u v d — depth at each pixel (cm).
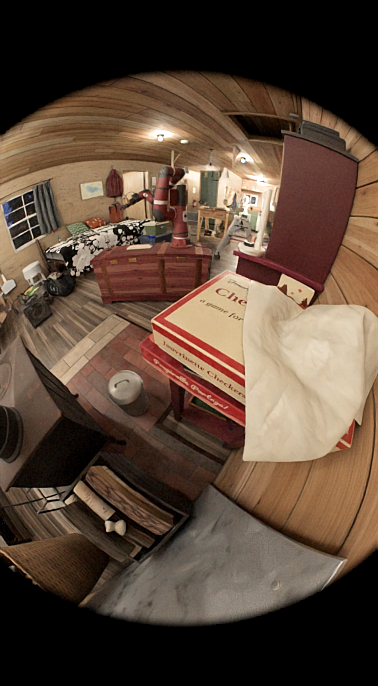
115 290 146.9
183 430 85.4
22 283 190.0
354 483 6.6
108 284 140.8
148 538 26.8
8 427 21.0
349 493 6.2
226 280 30.9
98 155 119.8
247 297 26.7
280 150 79.3
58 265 192.2
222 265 224.6
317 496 11.0
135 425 85.2
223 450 77.5
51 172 94.5
